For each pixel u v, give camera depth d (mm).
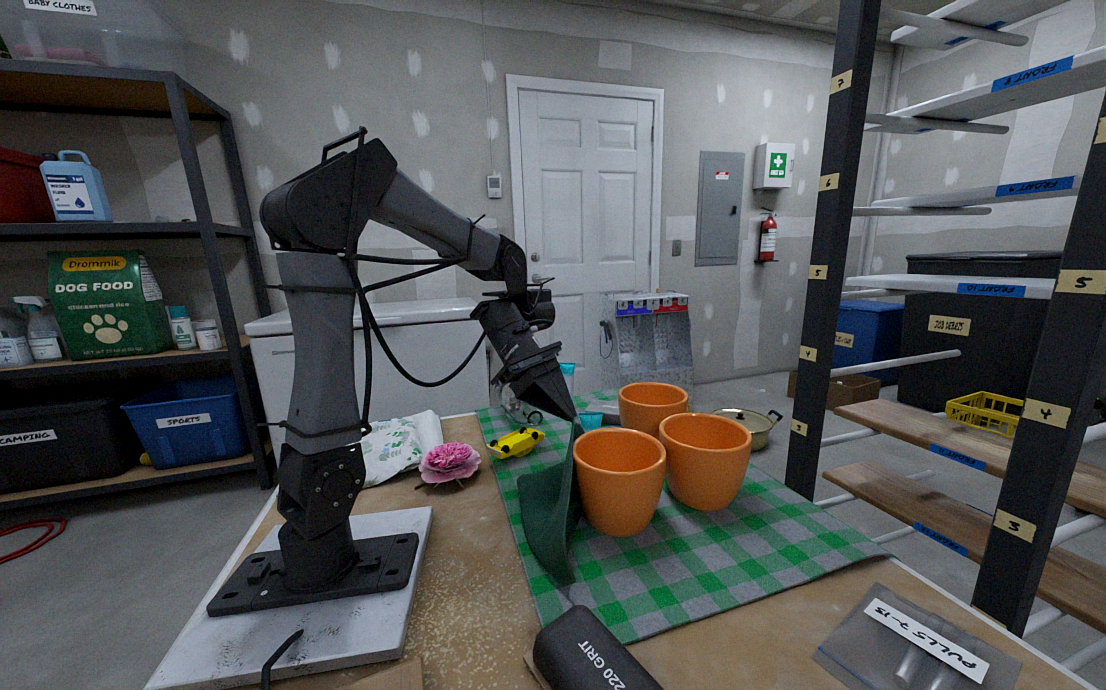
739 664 332
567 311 2697
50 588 1369
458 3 2122
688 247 2876
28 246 1816
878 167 3251
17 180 1579
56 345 1649
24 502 1644
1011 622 494
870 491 828
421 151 2220
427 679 329
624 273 2765
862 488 839
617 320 2351
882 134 3198
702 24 2553
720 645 348
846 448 2105
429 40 2119
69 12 1425
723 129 2759
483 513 539
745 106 2772
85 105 1750
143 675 1064
